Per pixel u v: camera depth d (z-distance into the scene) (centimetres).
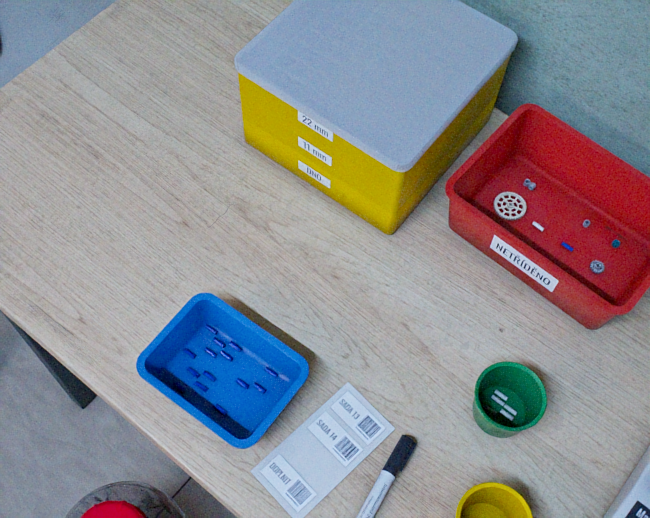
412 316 98.3
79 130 109.2
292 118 96.5
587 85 102.4
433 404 93.4
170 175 106.4
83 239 101.7
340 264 101.3
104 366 94.1
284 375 93.6
